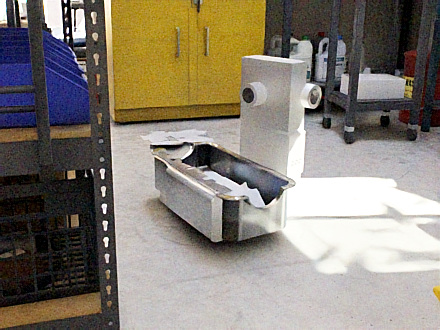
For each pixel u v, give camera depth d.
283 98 2.064
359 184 2.208
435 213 1.932
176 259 1.583
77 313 1.155
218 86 3.162
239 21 3.086
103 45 1.004
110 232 1.118
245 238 1.618
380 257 1.610
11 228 1.120
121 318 1.299
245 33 3.117
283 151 2.074
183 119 3.250
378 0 3.868
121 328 1.261
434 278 1.497
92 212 1.166
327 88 2.998
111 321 1.183
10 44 1.429
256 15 3.106
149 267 1.536
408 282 1.475
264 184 1.803
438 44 2.887
